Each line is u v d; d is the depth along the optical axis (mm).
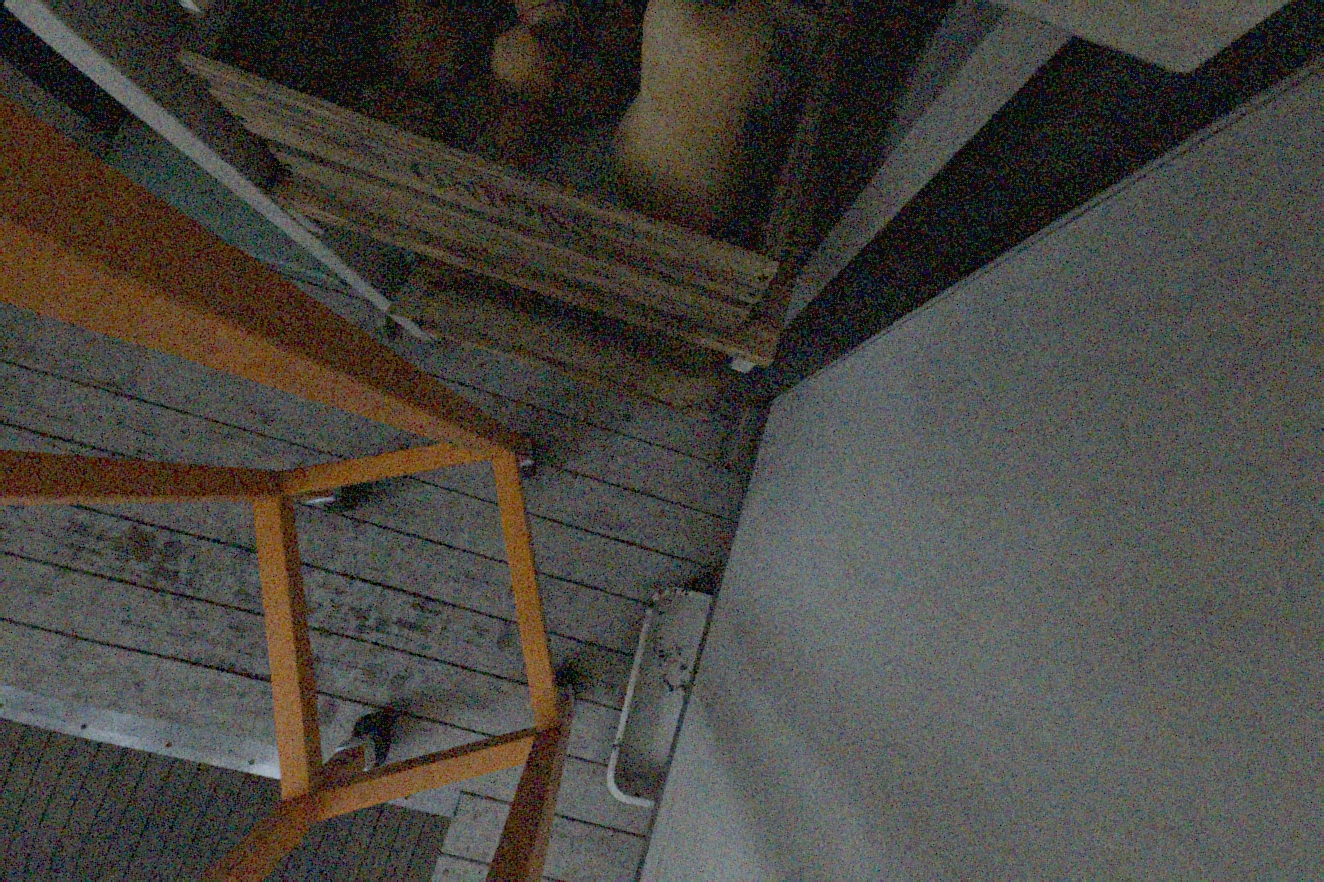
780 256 340
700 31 267
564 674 774
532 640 631
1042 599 214
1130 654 176
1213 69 555
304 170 396
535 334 655
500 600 825
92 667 752
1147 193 228
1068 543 210
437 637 808
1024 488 242
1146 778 161
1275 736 137
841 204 472
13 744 728
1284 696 138
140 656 760
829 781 324
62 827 724
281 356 203
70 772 734
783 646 458
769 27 284
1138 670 172
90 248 127
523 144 416
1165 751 159
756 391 915
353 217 441
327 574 800
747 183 396
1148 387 198
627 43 440
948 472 302
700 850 504
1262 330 168
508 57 379
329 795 588
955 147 353
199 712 760
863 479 407
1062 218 276
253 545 792
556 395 872
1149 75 576
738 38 271
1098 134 655
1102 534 198
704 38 269
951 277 986
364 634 796
